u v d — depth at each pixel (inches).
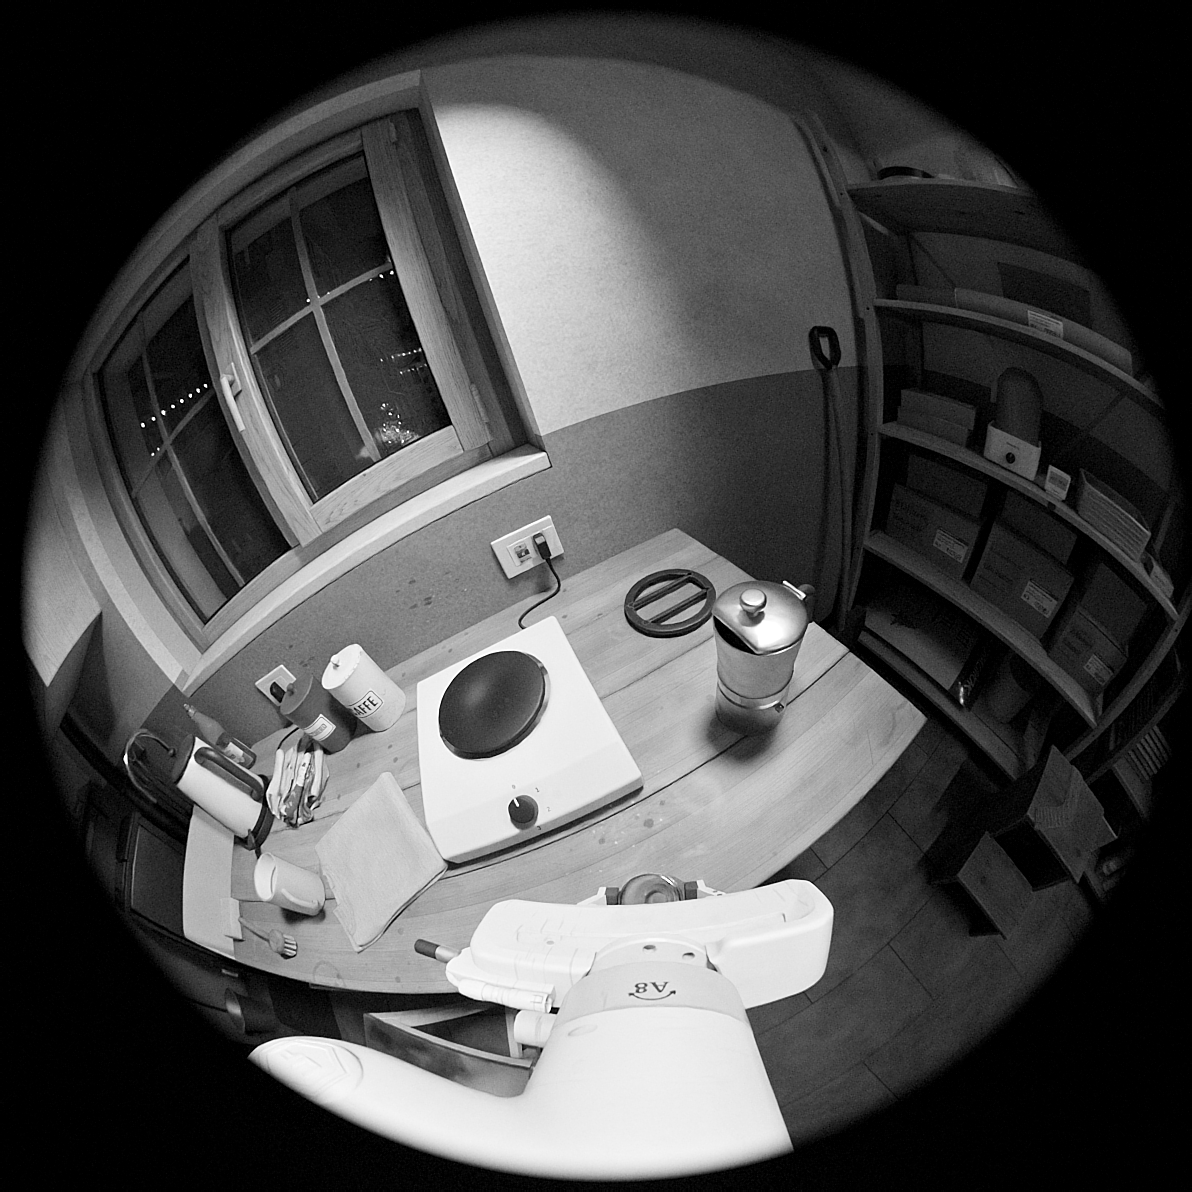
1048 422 12.51
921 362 27.33
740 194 13.17
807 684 14.67
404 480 21.97
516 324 15.87
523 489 21.86
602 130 7.61
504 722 14.28
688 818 11.68
